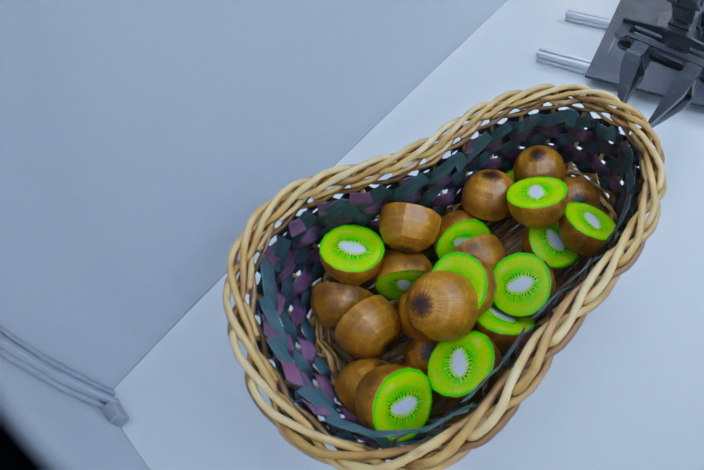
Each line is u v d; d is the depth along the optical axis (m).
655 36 0.442
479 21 0.707
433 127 0.478
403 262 0.256
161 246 0.190
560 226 0.292
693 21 0.404
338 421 0.112
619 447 0.160
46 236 0.092
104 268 0.132
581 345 0.243
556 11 0.773
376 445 0.112
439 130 0.303
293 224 0.223
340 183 0.254
